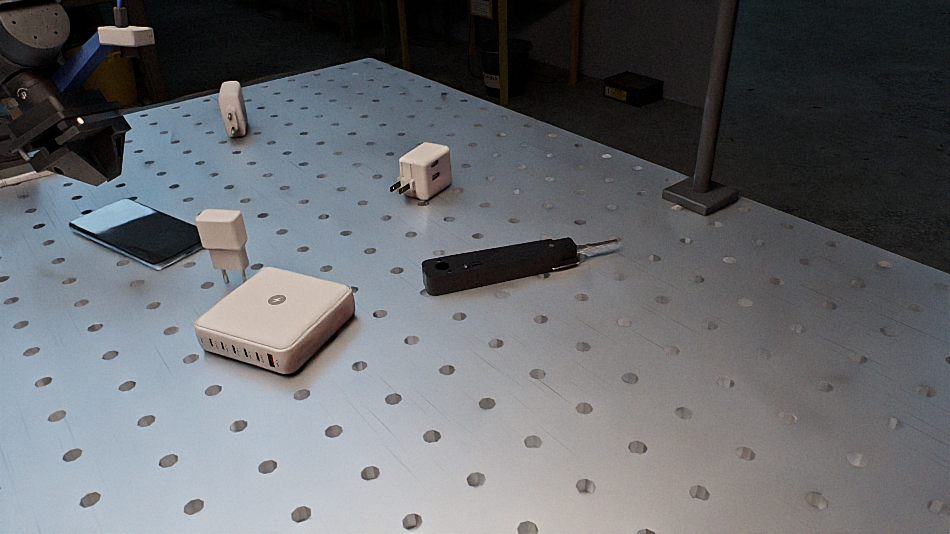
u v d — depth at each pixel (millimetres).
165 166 900
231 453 474
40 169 686
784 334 563
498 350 558
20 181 870
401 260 681
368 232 732
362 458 466
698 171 745
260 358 535
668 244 689
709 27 3343
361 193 812
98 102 722
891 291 608
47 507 441
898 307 588
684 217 735
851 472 442
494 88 3765
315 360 555
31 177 876
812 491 431
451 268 628
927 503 420
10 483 459
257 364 543
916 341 549
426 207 776
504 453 466
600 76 4006
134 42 652
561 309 603
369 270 668
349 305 589
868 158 2948
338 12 4820
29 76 671
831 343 551
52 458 476
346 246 708
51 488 454
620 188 799
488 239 710
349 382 532
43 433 497
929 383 509
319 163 891
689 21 3417
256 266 687
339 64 1286
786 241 686
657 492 434
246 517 429
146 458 473
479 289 633
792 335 561
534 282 640
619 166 851
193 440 486
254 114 1059
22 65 655
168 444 483
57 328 605
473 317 597
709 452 460
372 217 760
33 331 602
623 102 3655
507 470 453
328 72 1235
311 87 1164
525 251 648
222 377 542
